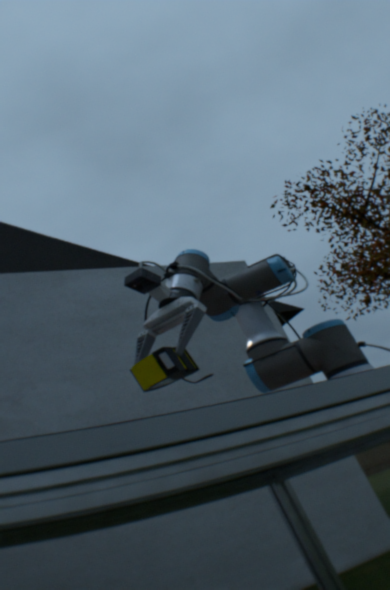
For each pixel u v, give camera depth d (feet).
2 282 9.582
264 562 7.461
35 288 9.761
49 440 1.324
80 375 8.855
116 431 1.411
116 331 9.750
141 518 3.818
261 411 1.622
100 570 6.586
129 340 9.713
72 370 8.867
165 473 1.432
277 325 11.266
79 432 1.371
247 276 3.381
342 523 8.415
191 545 7.337
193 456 1.469
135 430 1.433
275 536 7.874
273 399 1.670
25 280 9.801
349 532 8.315
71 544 6.753
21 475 1.256
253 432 1.593
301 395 1.719
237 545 7.562
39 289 9.778
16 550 6.396
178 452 1.461
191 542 7.375
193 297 3.077
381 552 8.167
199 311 2.804
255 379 3.594
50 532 3.516
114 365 9.232
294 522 4.205
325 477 9.017
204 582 6.919
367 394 1.820
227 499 8.122
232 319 10.947
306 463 4.153
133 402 8.848
